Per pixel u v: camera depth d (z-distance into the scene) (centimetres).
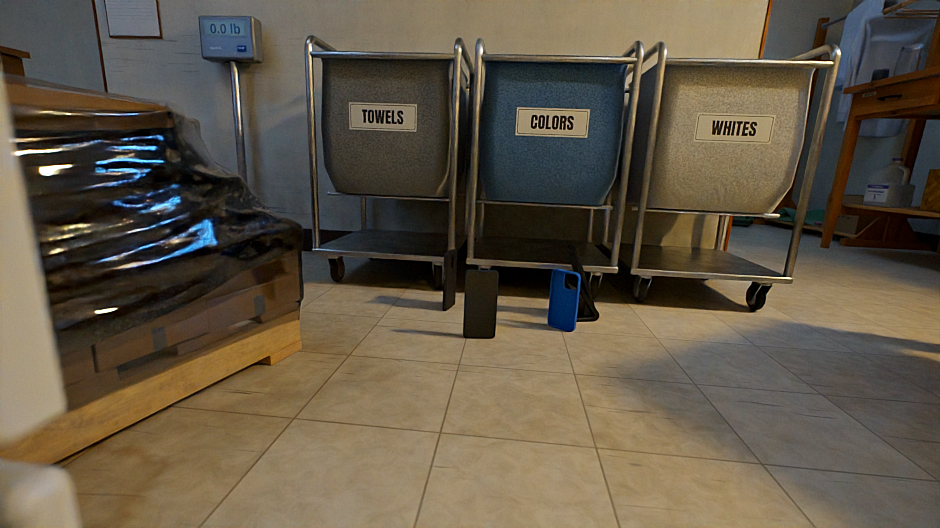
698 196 121.8
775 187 118.2
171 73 174.4
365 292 131.2
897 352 102.0
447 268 114.4
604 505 51.5
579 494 53.1
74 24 312.7
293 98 171.9
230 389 73.6
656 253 149.8
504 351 93.4
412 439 62.3
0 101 11.0
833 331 114.4
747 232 311.7
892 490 56.1
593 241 172.9
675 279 163.6
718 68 113.2
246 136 177.3
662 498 53.0
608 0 153.1
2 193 11.2
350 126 125.3
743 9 149.6
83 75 321.5
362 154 127.2
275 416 66.5
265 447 59.3
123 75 176.6
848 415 73.6
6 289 11.4
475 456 59.3
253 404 69.5
